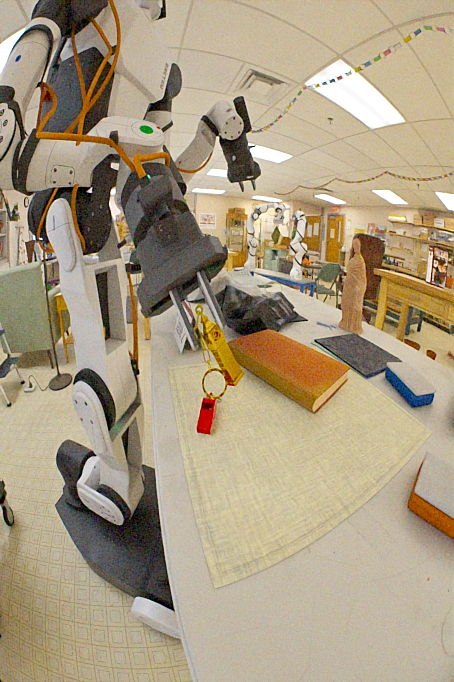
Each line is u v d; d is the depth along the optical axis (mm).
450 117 995
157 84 378
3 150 131
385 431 280
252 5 795
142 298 251
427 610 68
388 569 120
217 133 600
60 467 613
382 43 764
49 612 308
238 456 255
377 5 474
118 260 496
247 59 1388
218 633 98
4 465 738
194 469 234
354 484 211
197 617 107
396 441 259
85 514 619
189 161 585
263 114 2365
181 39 1104
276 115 2355
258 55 1323
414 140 1783
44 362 1839
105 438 460
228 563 148
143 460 1130
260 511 193
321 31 910
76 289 387
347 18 701
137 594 471
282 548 159
